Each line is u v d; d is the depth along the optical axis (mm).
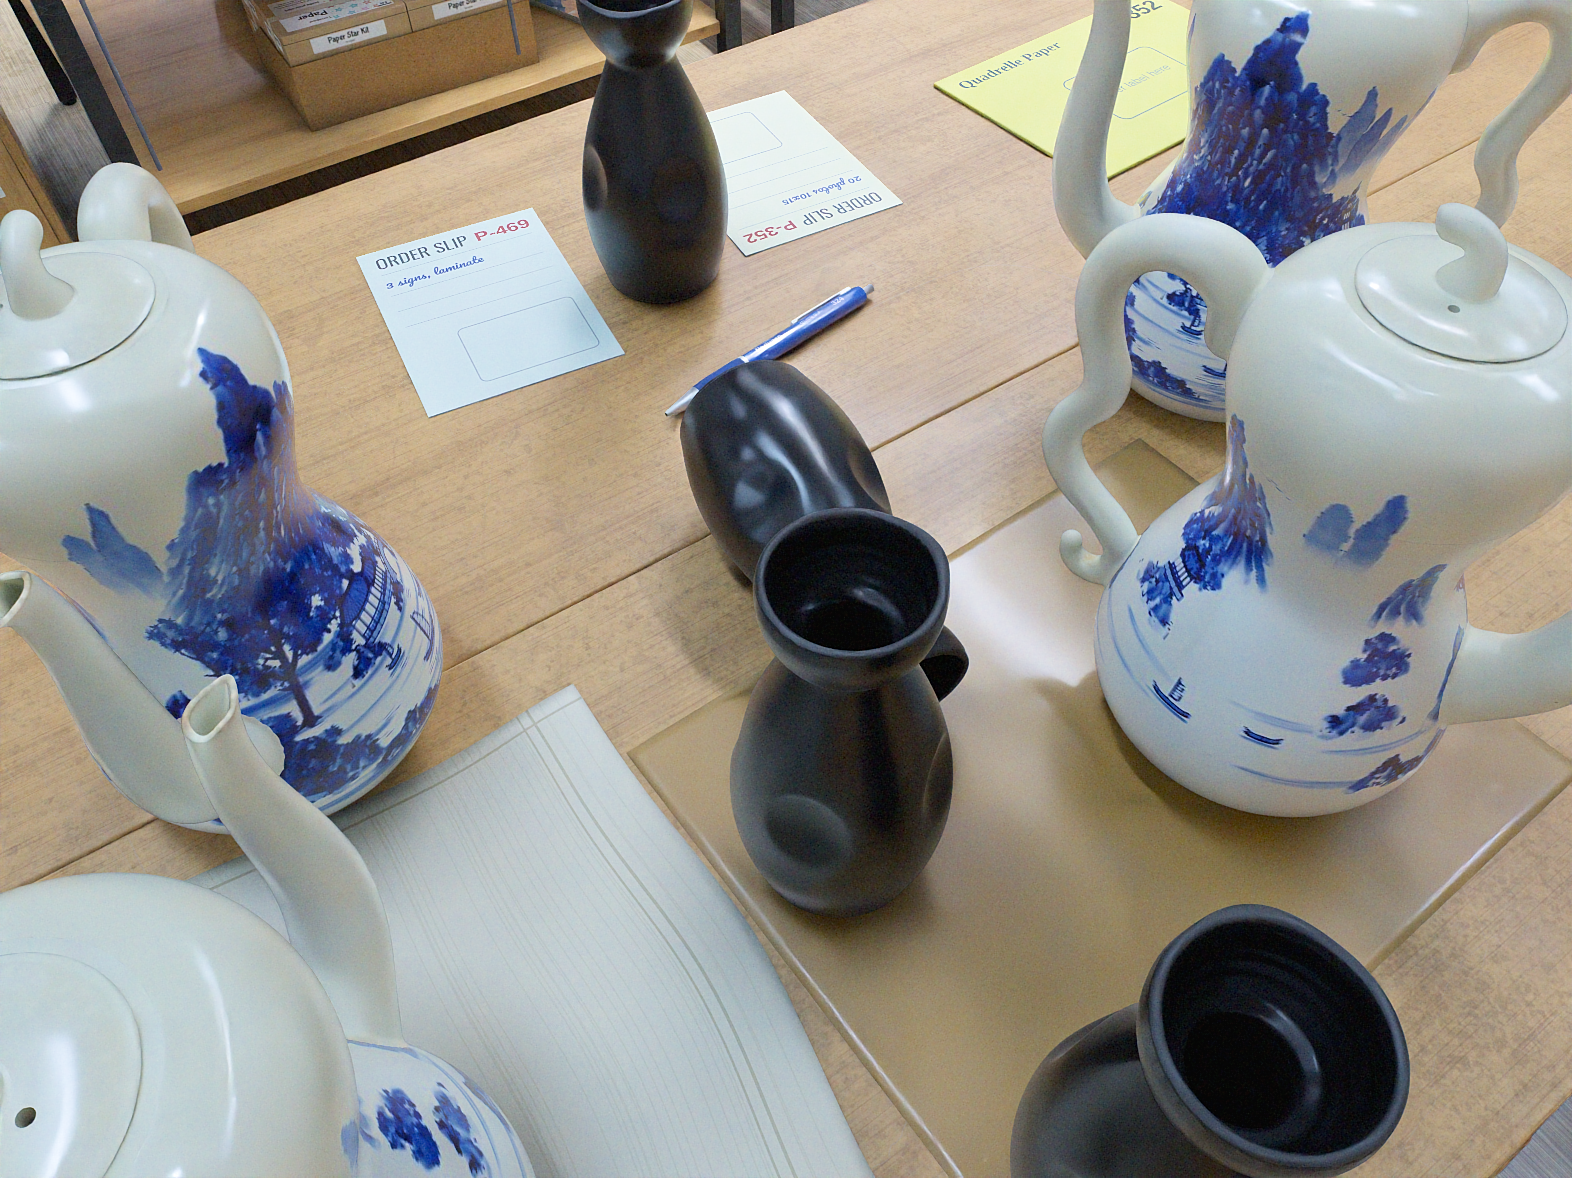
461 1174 283
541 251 645
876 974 395
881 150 706
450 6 1934
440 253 644
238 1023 195
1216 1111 343
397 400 573
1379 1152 360
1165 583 392
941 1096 371
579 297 620
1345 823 428
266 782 259
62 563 313
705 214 578
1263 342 316
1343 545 326
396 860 420
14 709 464
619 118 543
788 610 327
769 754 346
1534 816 429
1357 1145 222
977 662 474
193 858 424
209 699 249
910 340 597
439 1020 385
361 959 307
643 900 411
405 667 406
